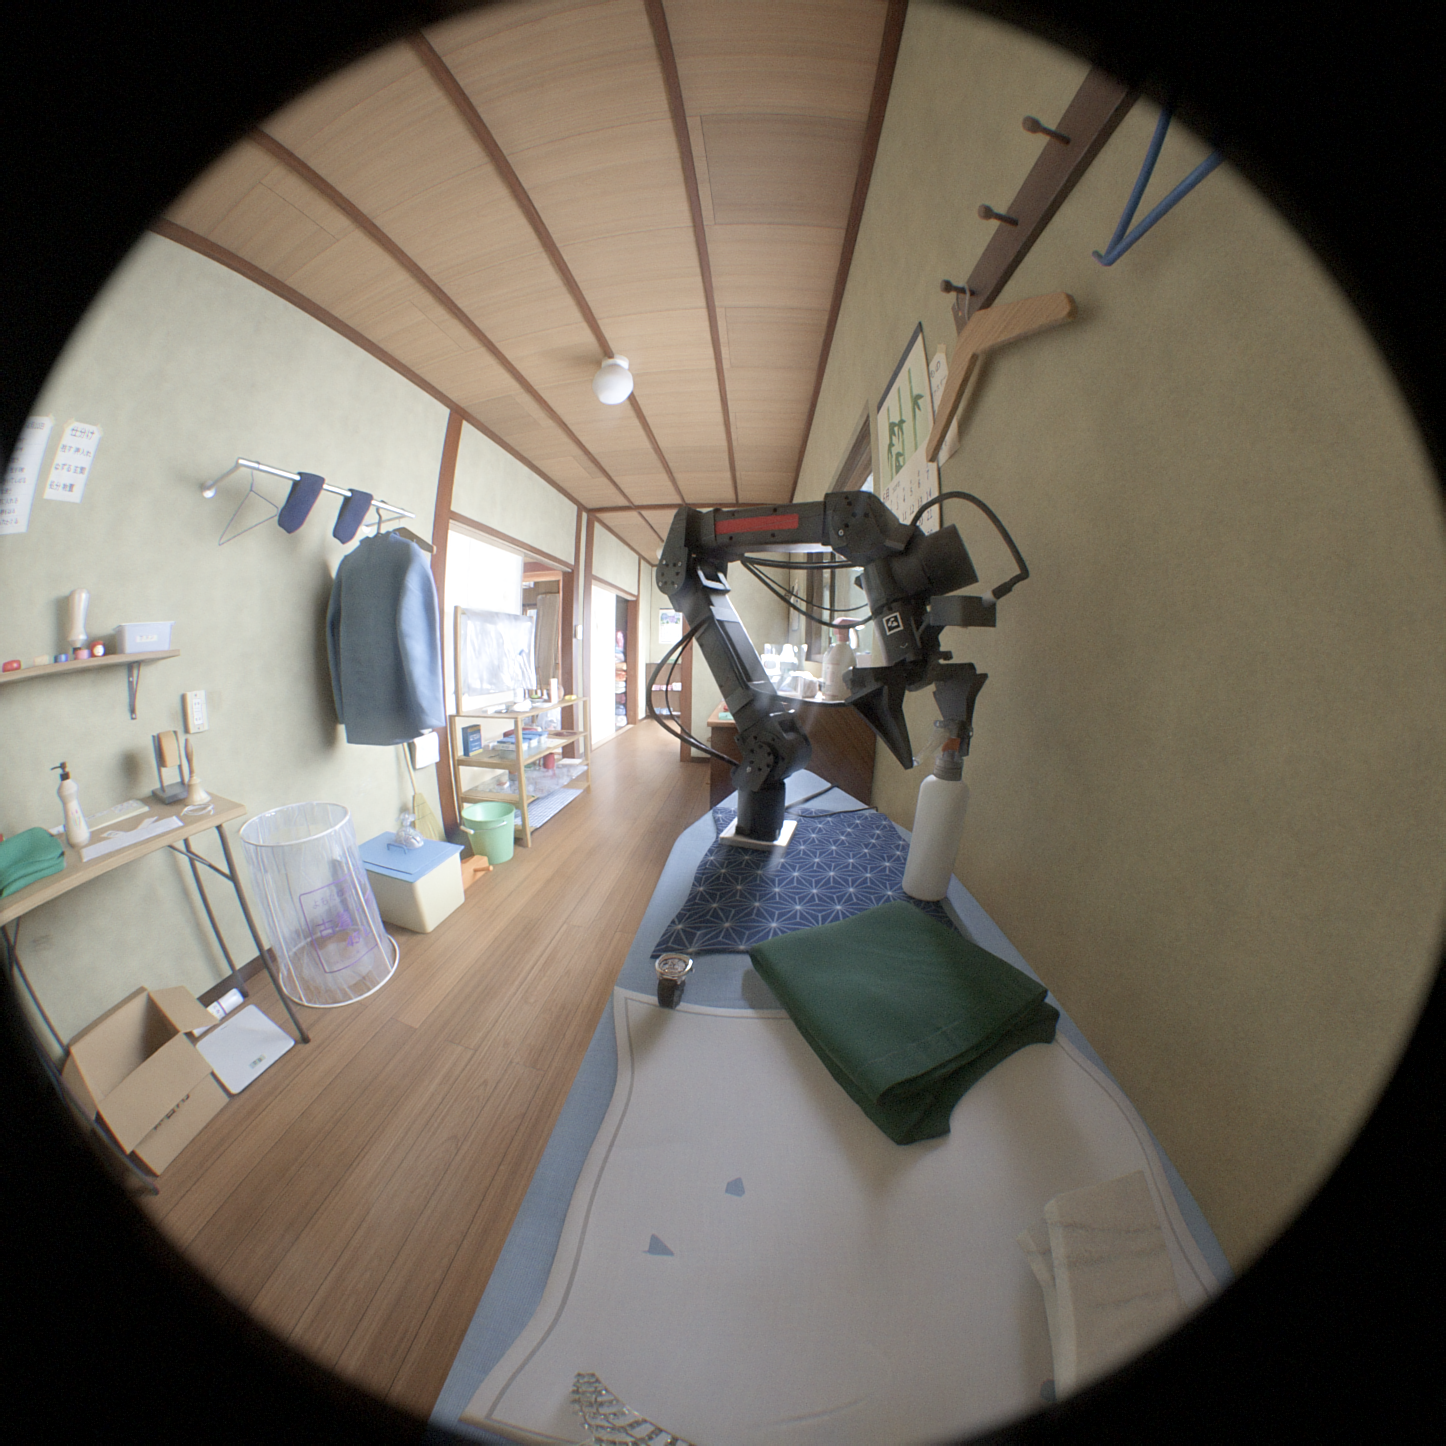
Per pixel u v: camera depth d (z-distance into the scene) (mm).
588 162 497
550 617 6453
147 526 420
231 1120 300
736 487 3238
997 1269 62
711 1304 71
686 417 2164
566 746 3938
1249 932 116
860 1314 59
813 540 445
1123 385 195
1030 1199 93
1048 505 346
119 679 415
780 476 3028
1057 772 357
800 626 2872
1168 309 110
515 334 1272
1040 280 232
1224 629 159
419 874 1304
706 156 516
